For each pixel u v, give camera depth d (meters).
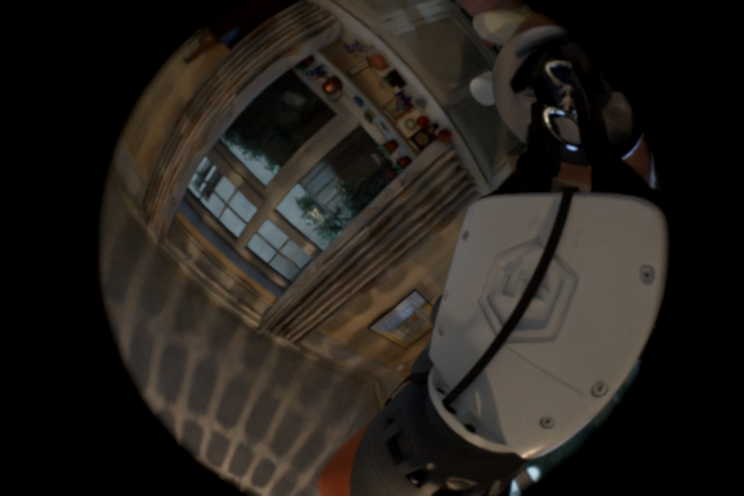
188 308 0.781
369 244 0.968
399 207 1.003
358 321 1.404
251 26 0.384
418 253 1.268
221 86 0.472
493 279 0.068
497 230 0.072
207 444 0.282
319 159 1.030
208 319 0.879
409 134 0.890
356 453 0.070
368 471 0.052
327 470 0.072
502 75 0.072
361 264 1.103
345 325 1.395
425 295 1.442
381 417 0.080
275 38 0.438
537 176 0.076
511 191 0.088
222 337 0.889
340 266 1.003
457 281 0.089
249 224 1.063
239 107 0.577
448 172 1.005
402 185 0.870
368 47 0.559
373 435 0.070
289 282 1.315
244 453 0.394
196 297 0.890
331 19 0.451
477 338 0.065
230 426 0.479
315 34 0.517
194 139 0.527
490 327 0.061
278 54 0.498
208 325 0.850
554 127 0.069
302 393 1.068
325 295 1.038
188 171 0.596
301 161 0.999
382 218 0.930
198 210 0.918
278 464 0.464
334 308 1.091
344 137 1.010
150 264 0.635
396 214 0.955
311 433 0.814
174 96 0.448
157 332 0.480
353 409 1.271
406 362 1.815
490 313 0.064
